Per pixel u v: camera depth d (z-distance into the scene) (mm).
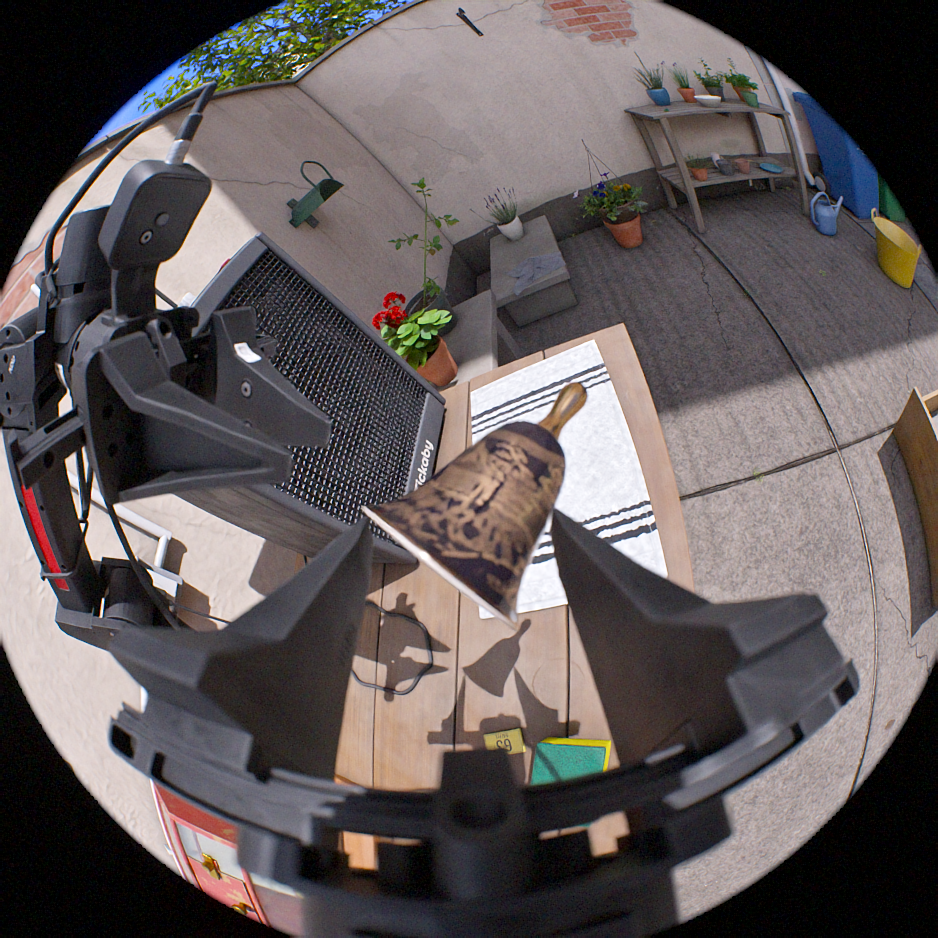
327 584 77
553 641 352
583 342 519
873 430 613
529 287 1538
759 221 1190
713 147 1135
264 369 127
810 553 677
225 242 687
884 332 601
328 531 389
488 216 1925
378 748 386
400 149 1484
